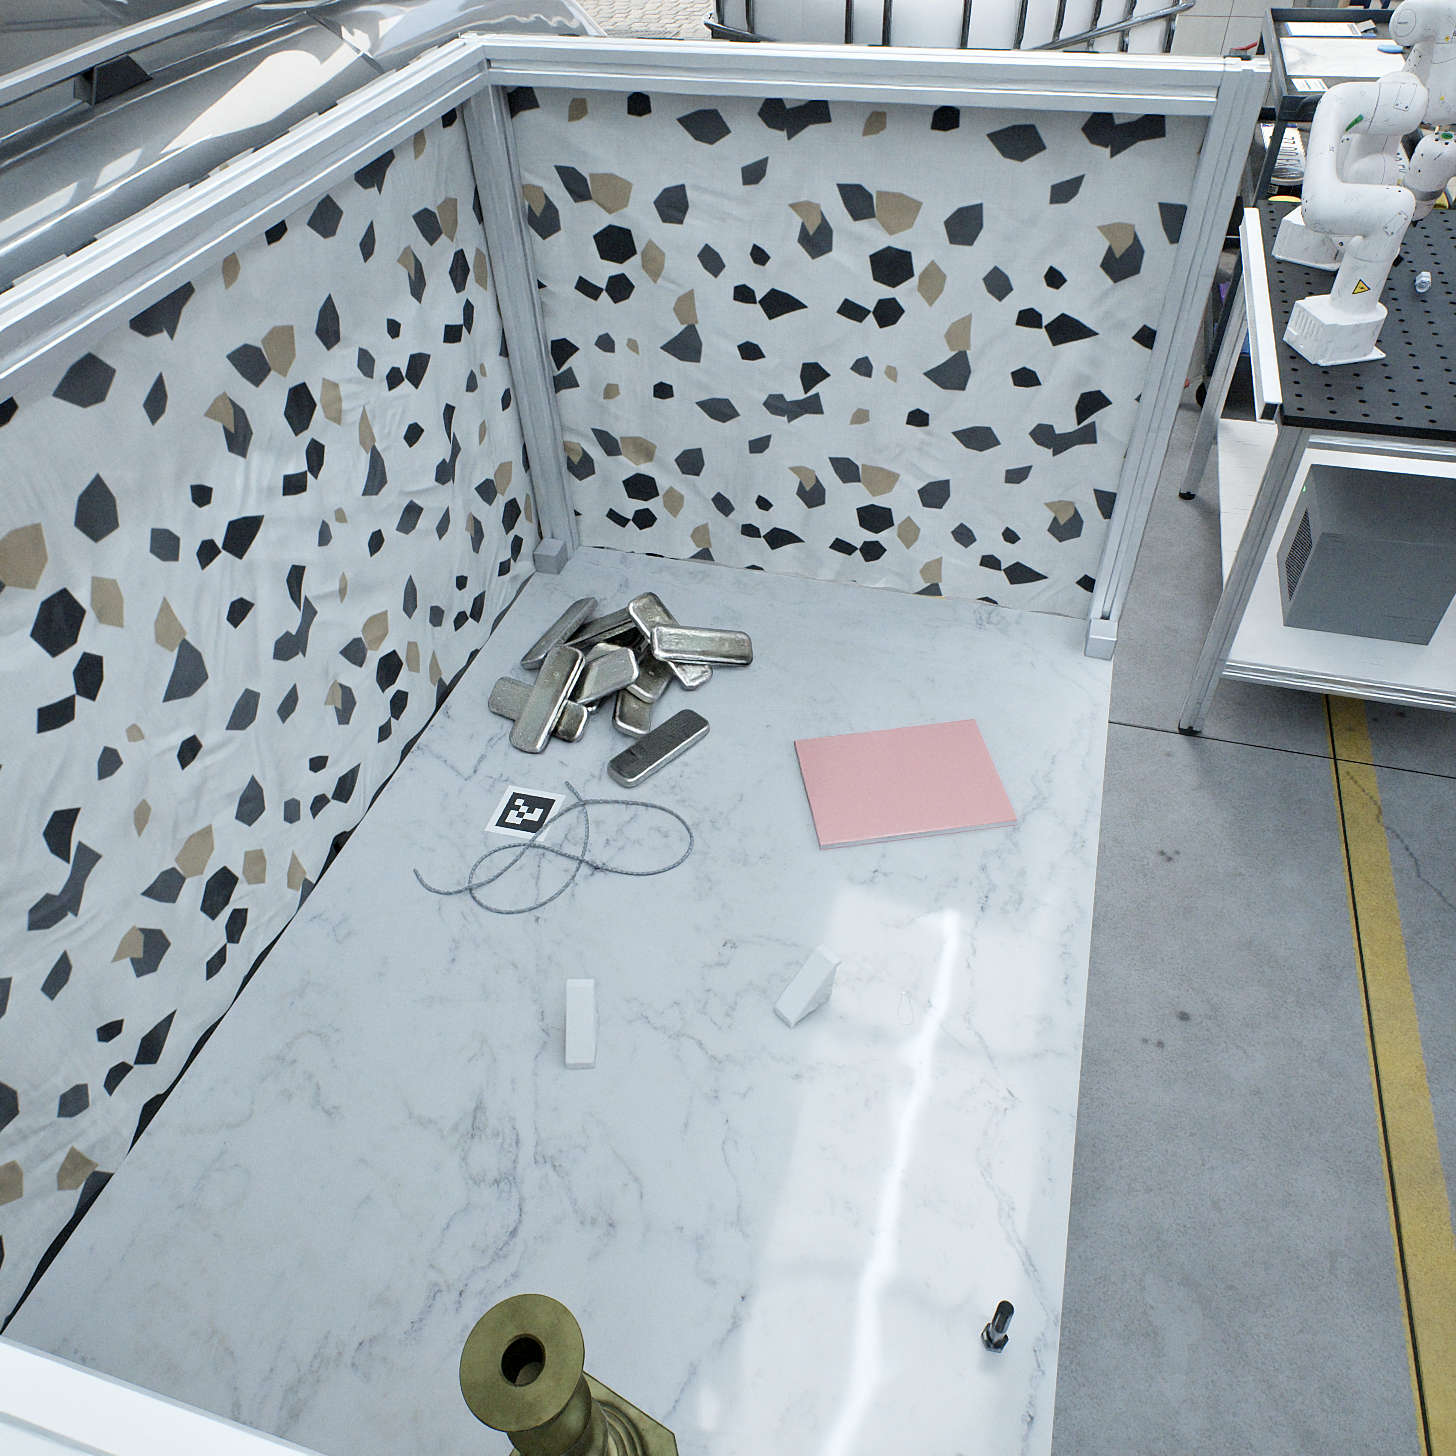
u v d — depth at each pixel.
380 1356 0.893
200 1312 0.923
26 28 1.528
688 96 1.213
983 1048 1.067
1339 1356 1.585
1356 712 2.508
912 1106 1.027
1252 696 2.558
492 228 1.335
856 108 1.173
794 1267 0.930
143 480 0.906
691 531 1.625
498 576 1.553
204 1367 0.893
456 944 1.176
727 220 1.294
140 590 0.923
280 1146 1.023
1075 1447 1.517
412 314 1.230
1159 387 1.236
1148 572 2.908
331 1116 1.042
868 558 1.562
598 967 1.149
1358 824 2.276
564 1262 0.940
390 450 1.247
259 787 1.115
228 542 1.017
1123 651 2.688
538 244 1.378
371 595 1.260
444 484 1.358
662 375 1.456
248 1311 0.922
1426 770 2.375
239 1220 0.976
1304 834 2.263
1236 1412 1.540
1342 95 1.932
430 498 1.340
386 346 1.200
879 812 1.273
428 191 1.220
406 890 1.231
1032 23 3.001
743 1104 1.035
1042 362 1.300
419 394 1.272
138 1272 0.948
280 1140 1.027
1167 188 1.140
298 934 1.194
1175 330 1.197
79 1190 0.983
